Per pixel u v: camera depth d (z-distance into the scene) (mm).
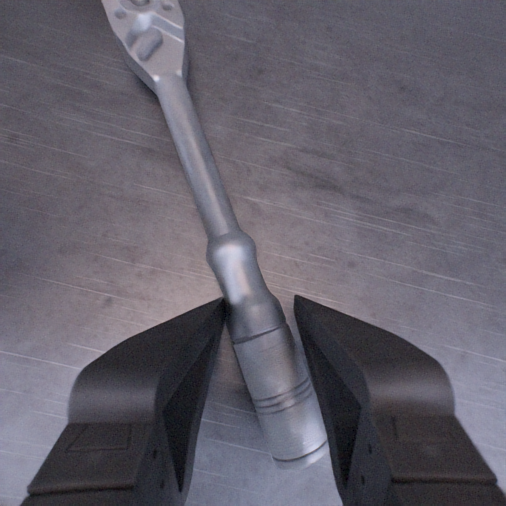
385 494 60
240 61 195
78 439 64
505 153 193
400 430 64
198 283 155
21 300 145
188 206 165
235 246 132
